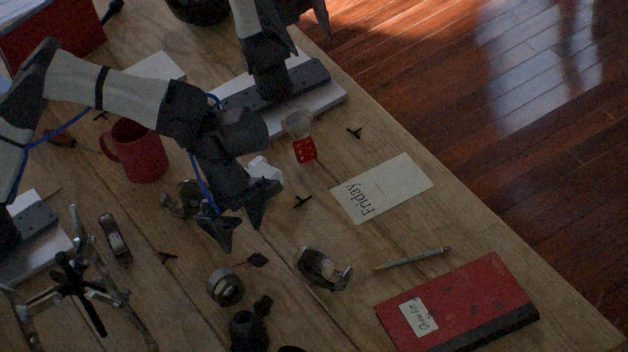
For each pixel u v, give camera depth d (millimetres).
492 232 2464
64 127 2439
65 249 2635
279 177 2639
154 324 2482
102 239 2657
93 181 2775
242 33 2692
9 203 2618
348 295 2434
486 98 3862
